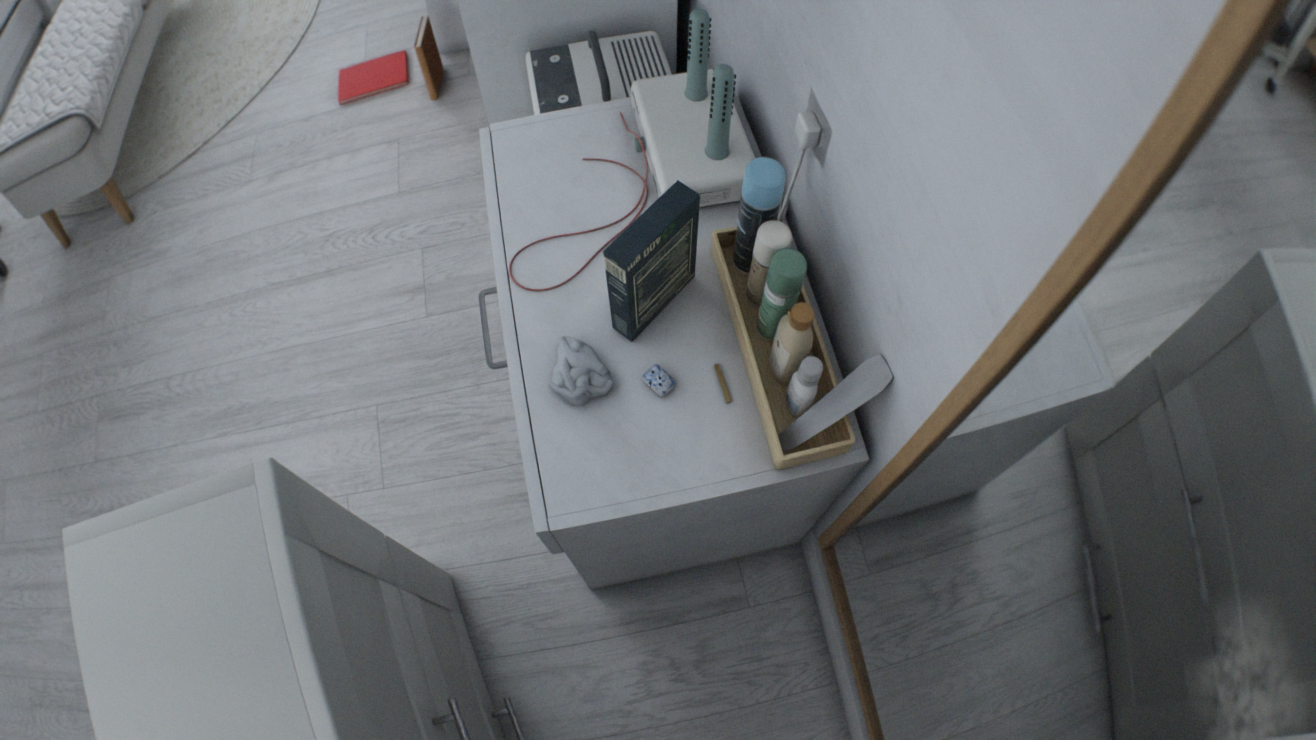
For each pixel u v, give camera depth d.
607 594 1.401
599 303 1.048
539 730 1.281
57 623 1.299
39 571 1.353
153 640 0.630
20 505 1.427
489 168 1.160
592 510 0.922
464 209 1.794
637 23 1.403
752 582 1.410
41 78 1.525
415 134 1.910
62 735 1.168
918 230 0.712
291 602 0.661
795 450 0.948
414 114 1.944
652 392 0.990
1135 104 0.359
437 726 0.920
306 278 1.716
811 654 1.344
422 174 1.847
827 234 0.987
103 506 1.444
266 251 1.755
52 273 1.753
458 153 1.875
